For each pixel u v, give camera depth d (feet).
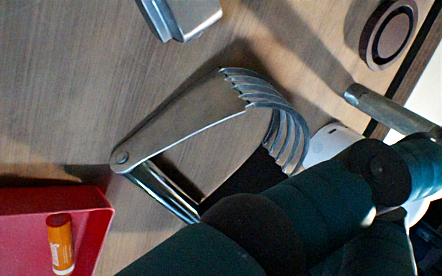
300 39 0.903
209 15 0.493
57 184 0.740
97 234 0.785
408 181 0.269
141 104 0.748
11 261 0.771
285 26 0.853
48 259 0.825
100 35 0.630
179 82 0.771
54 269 0.804
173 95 0.780
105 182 0.804
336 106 1.148
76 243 0.844
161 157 0.856
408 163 0.281
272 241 0.208
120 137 0.763
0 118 0.612
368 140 0.276
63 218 0.754
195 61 0.765
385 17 0.976
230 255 0.190
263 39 0.837
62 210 0.670
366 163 0.265
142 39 0.676
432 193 0.301
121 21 0.637
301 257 0.215
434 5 1.417
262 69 0.885
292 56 0.919
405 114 0.990
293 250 0.209
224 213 0.218
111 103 0.710
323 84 1.051
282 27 0.849
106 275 0.970
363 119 1.283
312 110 1.089
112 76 0.682
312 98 1.058
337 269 0.387
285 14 0.834
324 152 1.112
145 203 0.908
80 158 0.738
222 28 0.759
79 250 0.849
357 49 1.051
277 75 0.926
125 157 0.734
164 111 0.773
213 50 0.776
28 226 0.749
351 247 0.285
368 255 0.259
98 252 0.779
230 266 0.185
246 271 0.187
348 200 0.243
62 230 0.743
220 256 0.189
